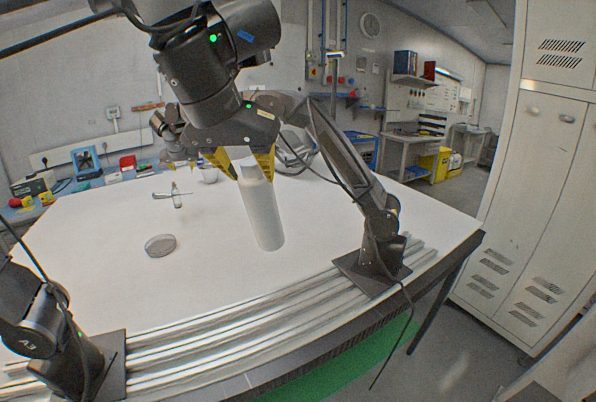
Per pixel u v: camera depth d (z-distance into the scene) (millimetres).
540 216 743
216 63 169
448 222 671
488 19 1843
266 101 366
